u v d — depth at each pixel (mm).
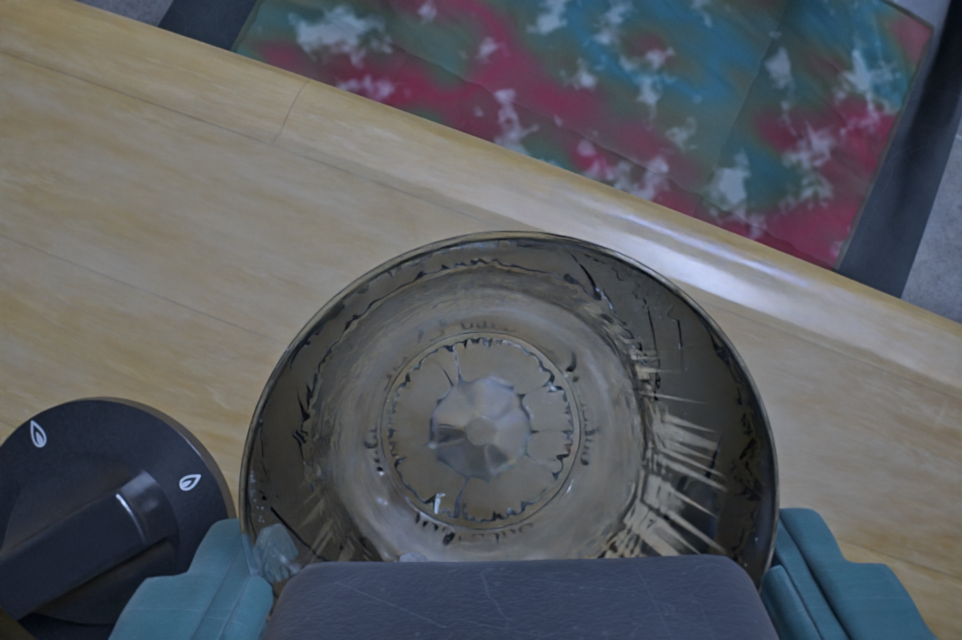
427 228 281
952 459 281
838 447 281
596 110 580
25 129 281
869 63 584
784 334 282
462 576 71
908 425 281
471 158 289
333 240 281
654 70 582
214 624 130
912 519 281
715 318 282
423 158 286
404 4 581
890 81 583
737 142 581
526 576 70
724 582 68
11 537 257
